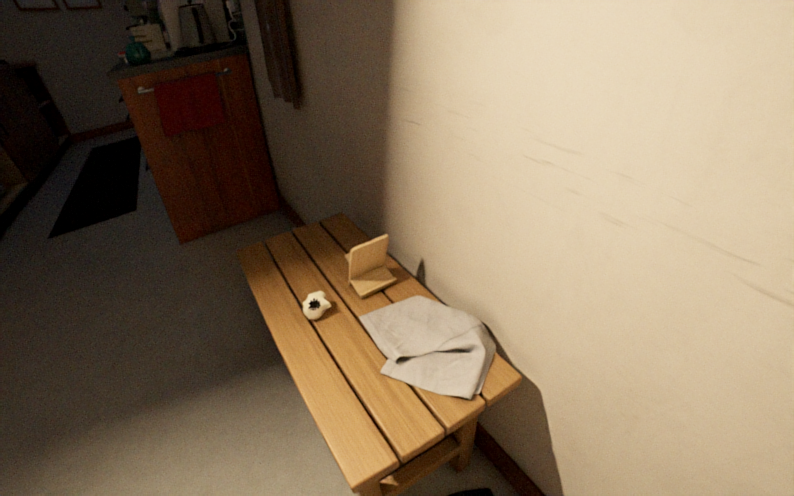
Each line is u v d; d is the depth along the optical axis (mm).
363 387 632
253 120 1843
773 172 271
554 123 446
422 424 566
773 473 346
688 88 302
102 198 2517
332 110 1039
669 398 419
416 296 804
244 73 1716
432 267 850
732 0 258
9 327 1431
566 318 539
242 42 1711
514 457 811
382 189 935
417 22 597
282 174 1878
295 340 730
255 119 1846
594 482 591
